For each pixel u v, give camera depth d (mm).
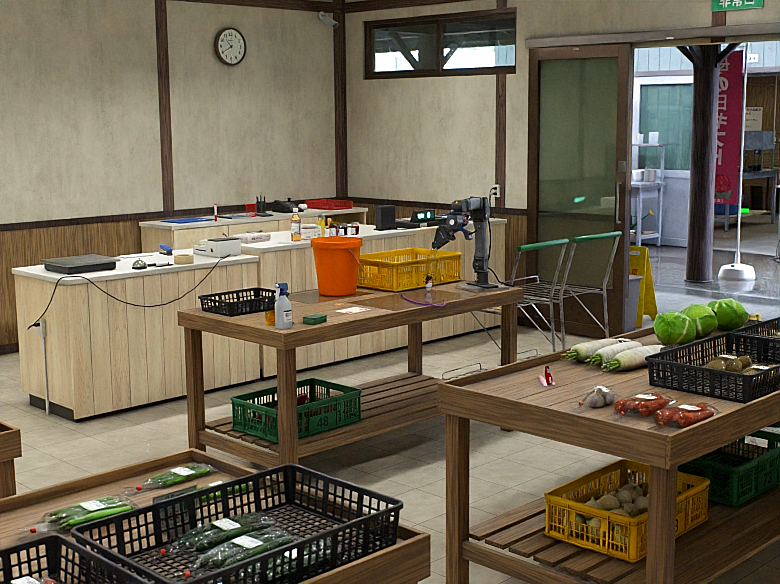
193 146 8607
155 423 5913
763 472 4149
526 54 8201
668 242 13476
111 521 2297
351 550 2354
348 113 9659
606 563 3529
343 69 9632
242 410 4984
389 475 5033
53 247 7848
